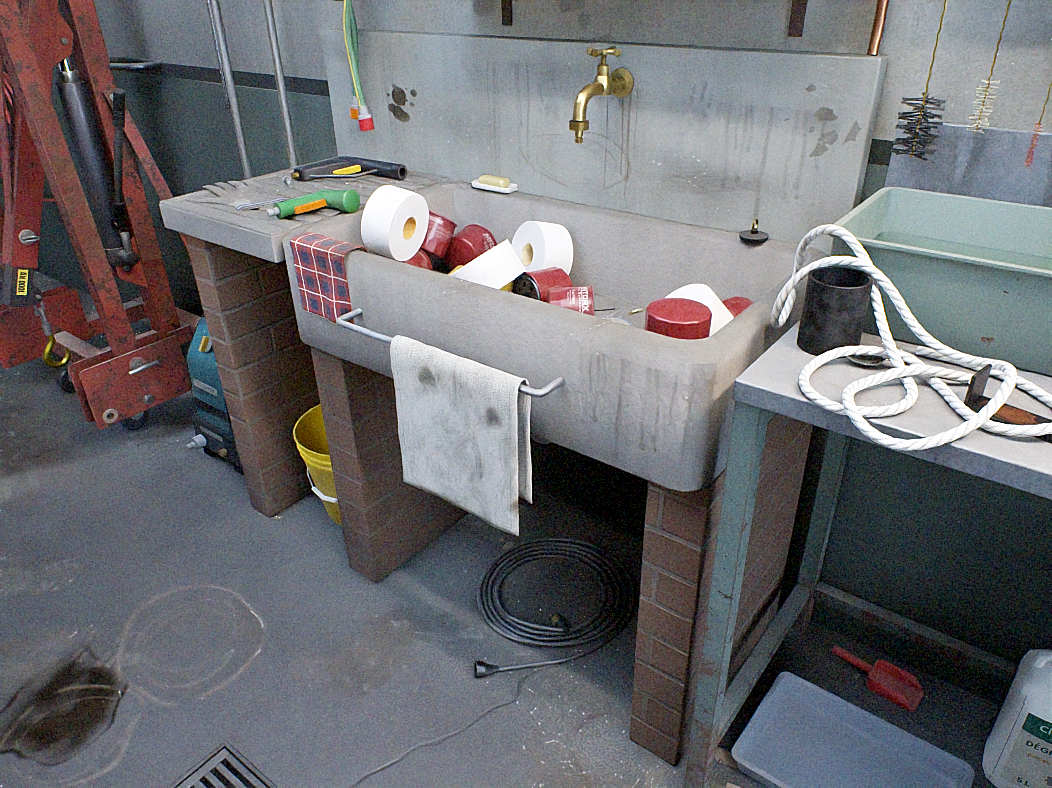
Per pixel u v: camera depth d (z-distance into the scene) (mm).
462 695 1571
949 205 1153
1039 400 885
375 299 1336
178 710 1554
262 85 2142
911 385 896
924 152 1151
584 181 1570
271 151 2240
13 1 1792
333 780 1415
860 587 1608
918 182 1218
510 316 1151
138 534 2035
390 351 1249
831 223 1300
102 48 2257
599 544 1961
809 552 1594
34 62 1860
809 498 1596
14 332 2589
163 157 2625
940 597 1504
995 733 1366
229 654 1677
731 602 1113
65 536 2035
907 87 1187
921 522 1465
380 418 1692
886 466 1462
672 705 1352
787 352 1003
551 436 1202
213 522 2072
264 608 1793
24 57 1841
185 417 2551
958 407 856
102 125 2327
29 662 1670
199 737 1499
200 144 2453
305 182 1786
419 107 1763
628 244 1512
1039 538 1342
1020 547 1368
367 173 1773
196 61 2287
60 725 1529
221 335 1822
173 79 2398
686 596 1220
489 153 1692
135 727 1522
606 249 1549
